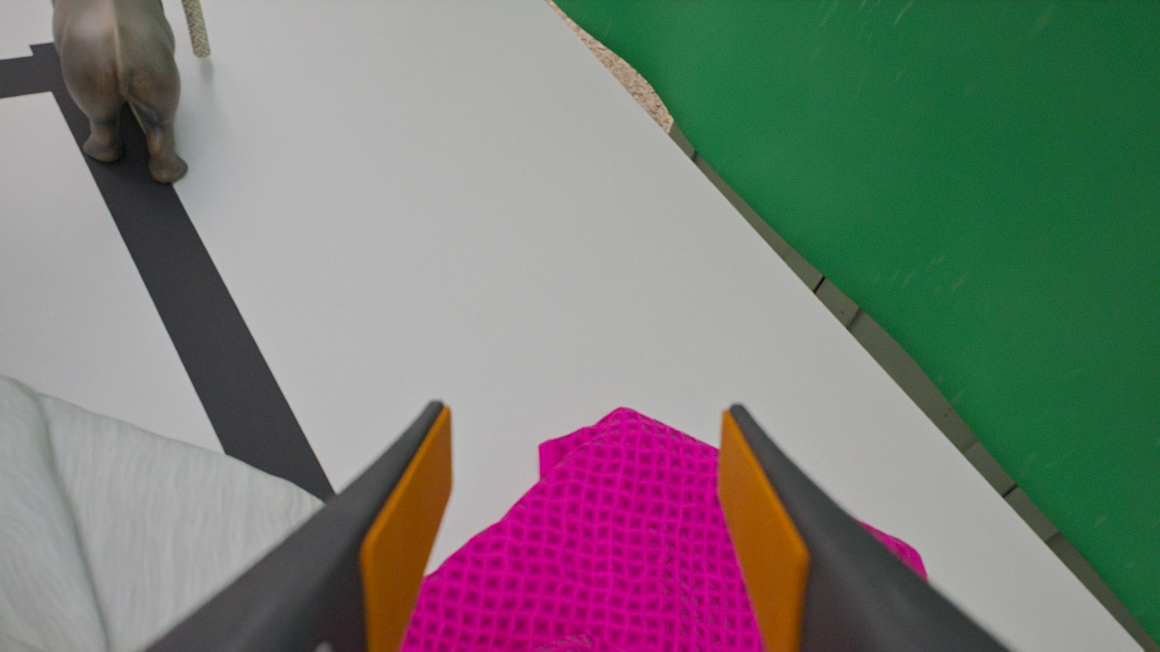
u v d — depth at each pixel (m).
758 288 0.385
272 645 0.079
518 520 0.277
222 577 0.239
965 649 0.079
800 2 0.356
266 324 0.314
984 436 0.356
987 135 0.316
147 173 0.345
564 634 0.262
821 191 0.381
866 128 0.352
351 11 0.441
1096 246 0.297
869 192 0.363
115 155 0.341
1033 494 0.344
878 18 0.330
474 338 0.332
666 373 0.343
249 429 0.287
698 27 0.415
